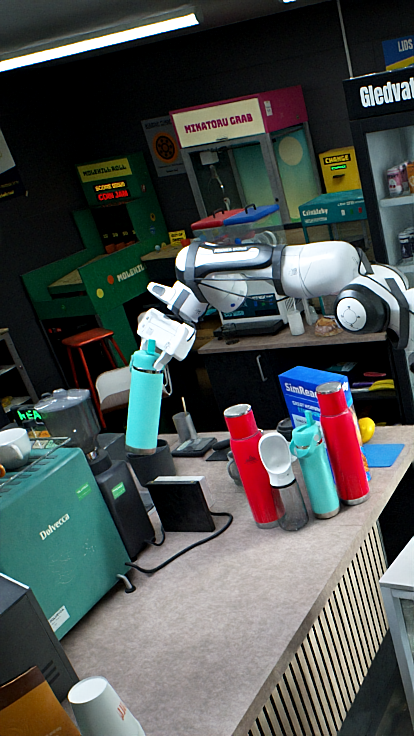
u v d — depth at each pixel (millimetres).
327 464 1955
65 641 1736
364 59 5486
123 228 6483
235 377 4180
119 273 6044
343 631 2368
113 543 1851
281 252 1629
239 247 1655
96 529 1796
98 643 1707
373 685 2635
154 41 5824
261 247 1637
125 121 6233
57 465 1685
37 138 5996
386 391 4057
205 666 1572
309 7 5405
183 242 6140
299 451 1916
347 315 1575
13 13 3235
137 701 1515
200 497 1998
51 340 6071
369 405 4659
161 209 6565
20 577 1591
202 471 2406
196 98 5971
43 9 3288
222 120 5267
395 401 4648
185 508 2033
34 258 5986
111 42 4446
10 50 4535
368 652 2562
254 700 1465
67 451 1734
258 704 1479
